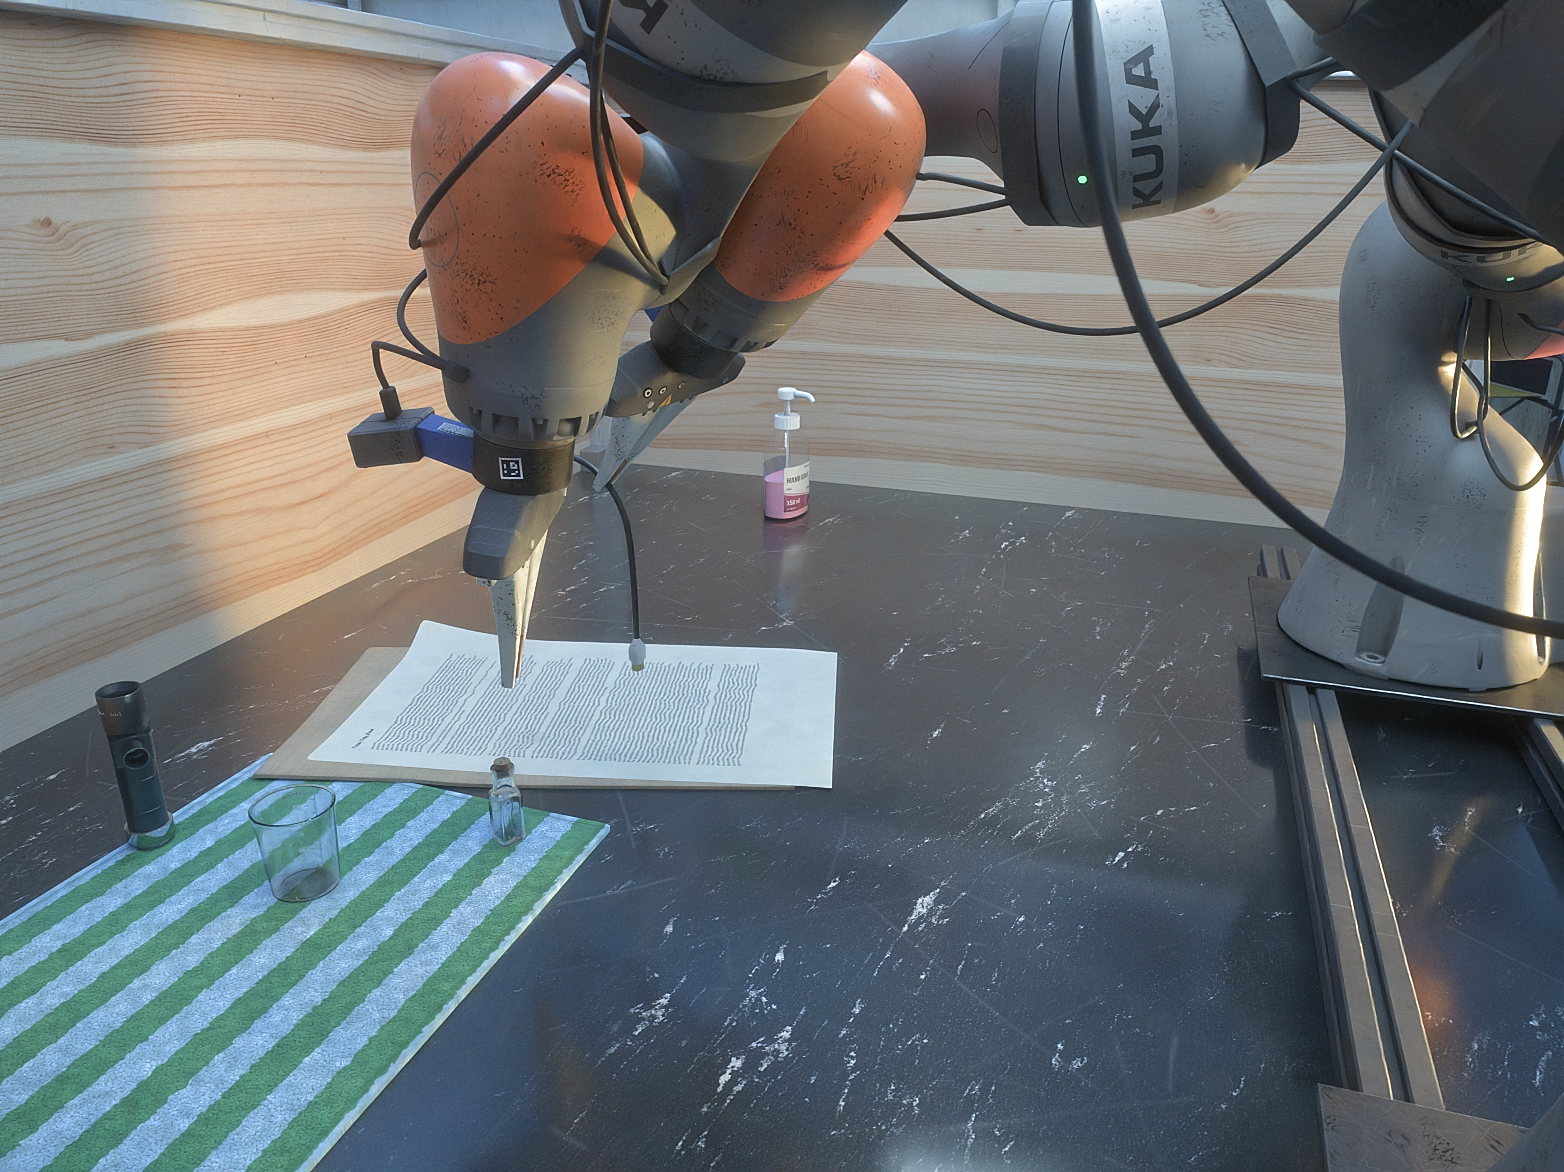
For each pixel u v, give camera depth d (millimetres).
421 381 1420
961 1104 589
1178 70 575
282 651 1140
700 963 695
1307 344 1490
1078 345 1591
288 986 662
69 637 985
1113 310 1559
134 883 756
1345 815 789
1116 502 1647
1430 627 970
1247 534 1548
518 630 723
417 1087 595
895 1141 565
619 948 707
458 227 568
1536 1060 615
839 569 1394
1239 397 1542
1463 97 285
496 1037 632
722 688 1061
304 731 967
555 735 969
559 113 551
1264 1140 565
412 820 837
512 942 710
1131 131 591
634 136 596
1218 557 1452
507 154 544
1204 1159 554
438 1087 595
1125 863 800
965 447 1695
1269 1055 621
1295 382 1511
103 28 936
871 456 1750
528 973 684
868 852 811
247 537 1173
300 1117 568
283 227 1165
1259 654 1043
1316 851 750
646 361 755
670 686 1064
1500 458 944
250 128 1105
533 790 888
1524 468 948
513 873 775
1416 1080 550
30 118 887
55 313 932
